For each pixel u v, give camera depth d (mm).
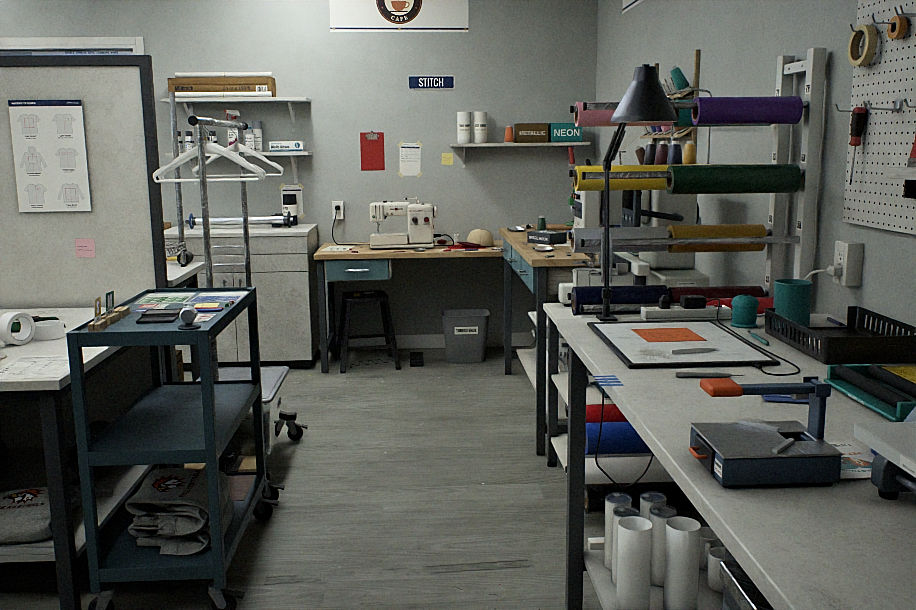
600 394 3358
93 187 3392
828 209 2518
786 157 2731
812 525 1115
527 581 2761
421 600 2653
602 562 2468
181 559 2576
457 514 3267
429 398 4763
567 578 2523
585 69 5665
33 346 2786
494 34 5597
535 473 3664
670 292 2802
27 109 3315
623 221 3138
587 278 3332
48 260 3435
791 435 1337
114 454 2437
